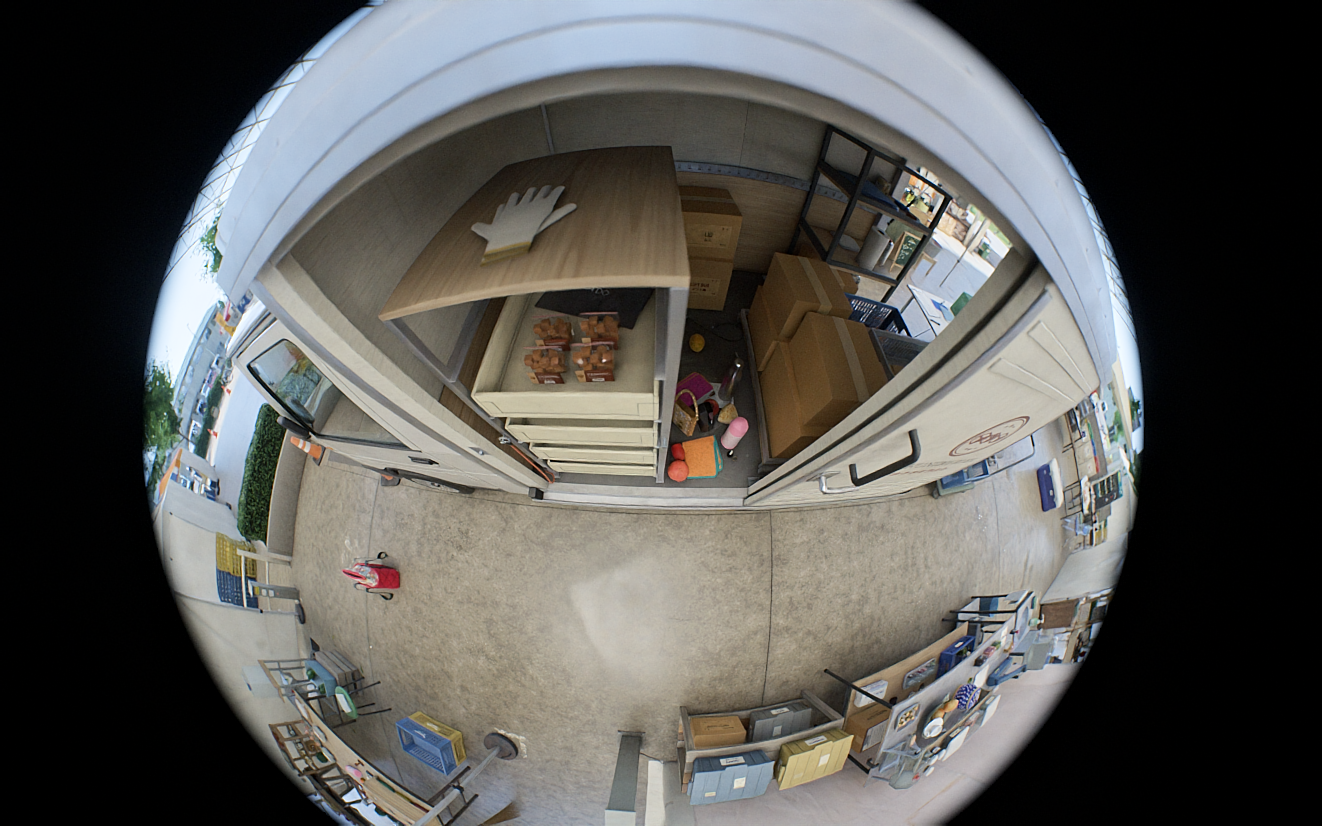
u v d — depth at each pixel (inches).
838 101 2.47
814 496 36.68
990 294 5.36
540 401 21.73
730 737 35.73
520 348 27.58
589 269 11.14
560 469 41.91
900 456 19.31
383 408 22.10
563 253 11.78
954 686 16.74
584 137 35.79
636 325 28.07
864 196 27.74
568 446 37.50
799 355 35.35
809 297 34.40
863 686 35.27
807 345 32.88
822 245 42.13
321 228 7.15
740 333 56.51
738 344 55.37
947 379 8.92
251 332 8.50
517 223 12.63
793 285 35.34
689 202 41.02
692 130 34.13
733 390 46.57
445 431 22.31
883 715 26.19
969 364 7.35
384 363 13.49
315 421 34.26
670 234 12.12
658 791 34.22
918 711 16.95
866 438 16.20
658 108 30.36
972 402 9.76
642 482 45.28
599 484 45.33
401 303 11.59
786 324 38.68
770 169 39.12
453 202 19.56
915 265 112.21
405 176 12.32
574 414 23.80
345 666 38.54
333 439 32.50
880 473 17.01
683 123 32.94
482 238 13.29
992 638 17.98
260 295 4.41
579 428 27.06
